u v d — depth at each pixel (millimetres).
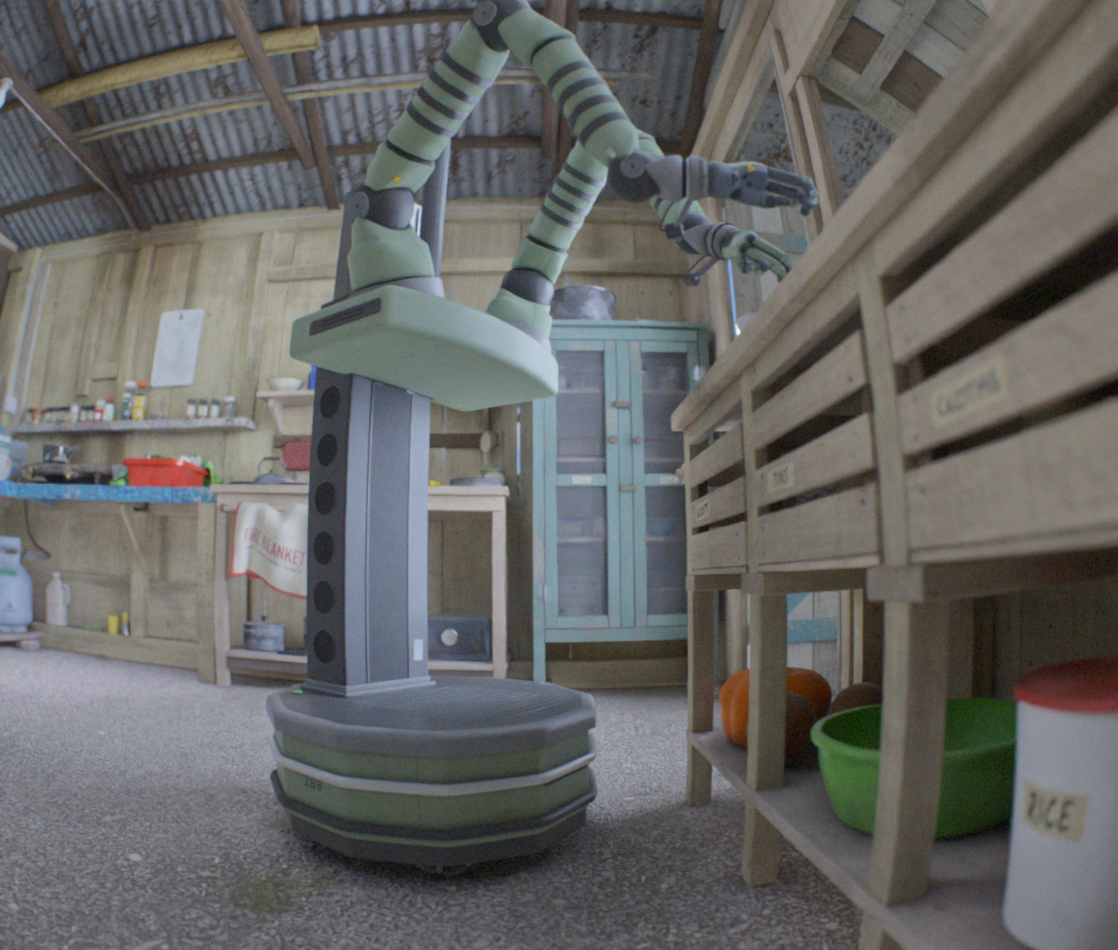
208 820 1059
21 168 2820
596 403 2809
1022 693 428
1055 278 634
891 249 559
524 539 3142
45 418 3070
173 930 631
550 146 3043
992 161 388
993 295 406
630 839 1130
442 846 919
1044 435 358
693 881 924
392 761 943
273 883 846
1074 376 326
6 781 960
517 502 3204
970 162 416
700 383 1230
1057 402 433
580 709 1146
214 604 2654
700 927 765
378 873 939
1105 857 311
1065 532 372
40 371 3166
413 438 1443
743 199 902
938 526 490
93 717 1653
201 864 859
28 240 3292
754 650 965
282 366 3229
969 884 490
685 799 1351
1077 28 262
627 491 2742
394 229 1147
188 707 2033
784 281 785
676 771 1578
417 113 1020
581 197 1406
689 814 1251
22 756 1138
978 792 592
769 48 1873
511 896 888
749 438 1014
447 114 1020
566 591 2774
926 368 535
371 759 944
